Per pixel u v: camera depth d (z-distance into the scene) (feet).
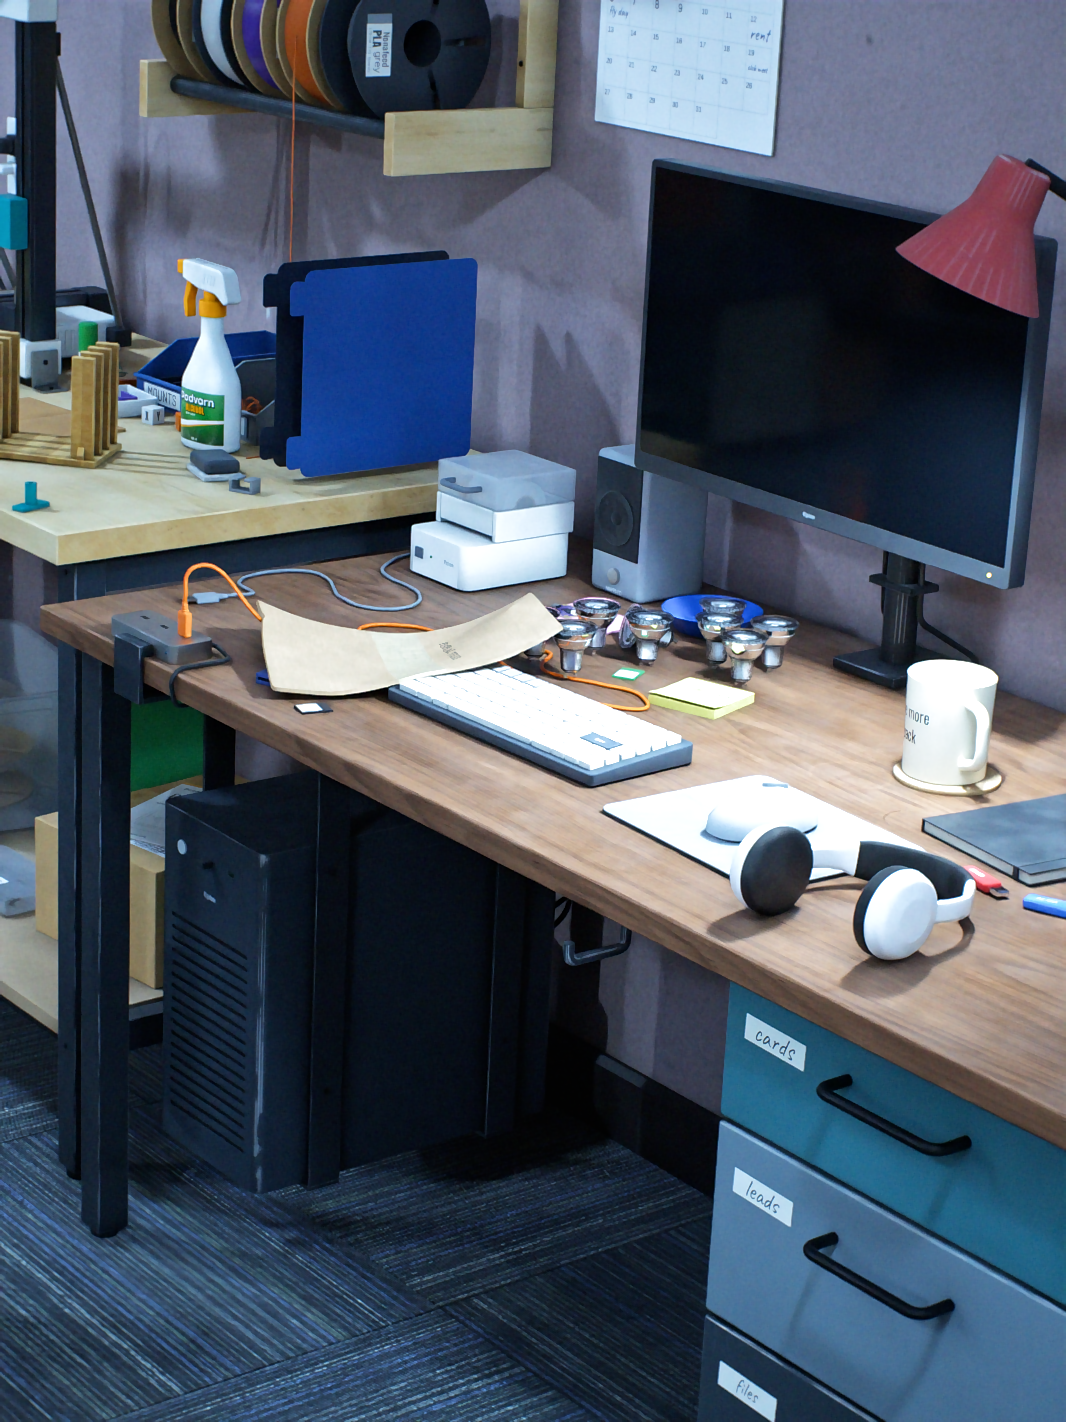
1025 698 10.126
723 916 8.073
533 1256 11.289
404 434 11.709
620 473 10.850
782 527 10.946
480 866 10.879
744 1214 8.142
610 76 11.290
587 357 11.674
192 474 11.630
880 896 7.716
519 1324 10.803
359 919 10.594
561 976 12.426
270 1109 10.578
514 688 9.631
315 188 12.948
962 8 9.870
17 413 11.944
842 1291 7.872
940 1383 7.627
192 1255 11.169
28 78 12.542
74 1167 11.642
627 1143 12.181
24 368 12.894
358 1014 10.711
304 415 11.392
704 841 8.575
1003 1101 7.153
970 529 9.264
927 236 8.422
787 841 8.031
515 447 12.121
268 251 13.308
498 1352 10.609
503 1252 11.308
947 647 10.379
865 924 7.725
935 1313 7.501
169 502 11.203
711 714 9.682
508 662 10.166
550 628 9.803
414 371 11.656
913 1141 7.383
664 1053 11.965
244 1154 10.660
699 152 10.986
